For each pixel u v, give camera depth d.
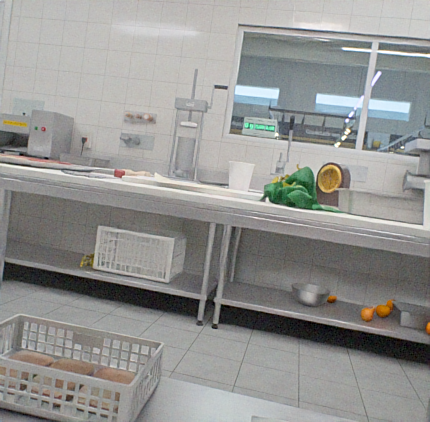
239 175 1.489
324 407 2.038
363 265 3.264
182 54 3.468
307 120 21.477
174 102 3.493
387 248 0.997
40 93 3.704
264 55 6.459
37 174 1.153
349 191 1.167
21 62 3.728
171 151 3.326
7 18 3.728
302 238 3.340
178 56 3.476
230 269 3.391
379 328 2.706
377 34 3.197
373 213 1.155
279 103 21.700
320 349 2.787
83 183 1.129
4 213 1.728
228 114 3.452
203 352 2.475
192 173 3.464
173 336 2.651
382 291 3.244
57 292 3.182
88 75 3.620
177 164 3.270
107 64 3.586
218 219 1.067
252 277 3.420
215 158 3.445
